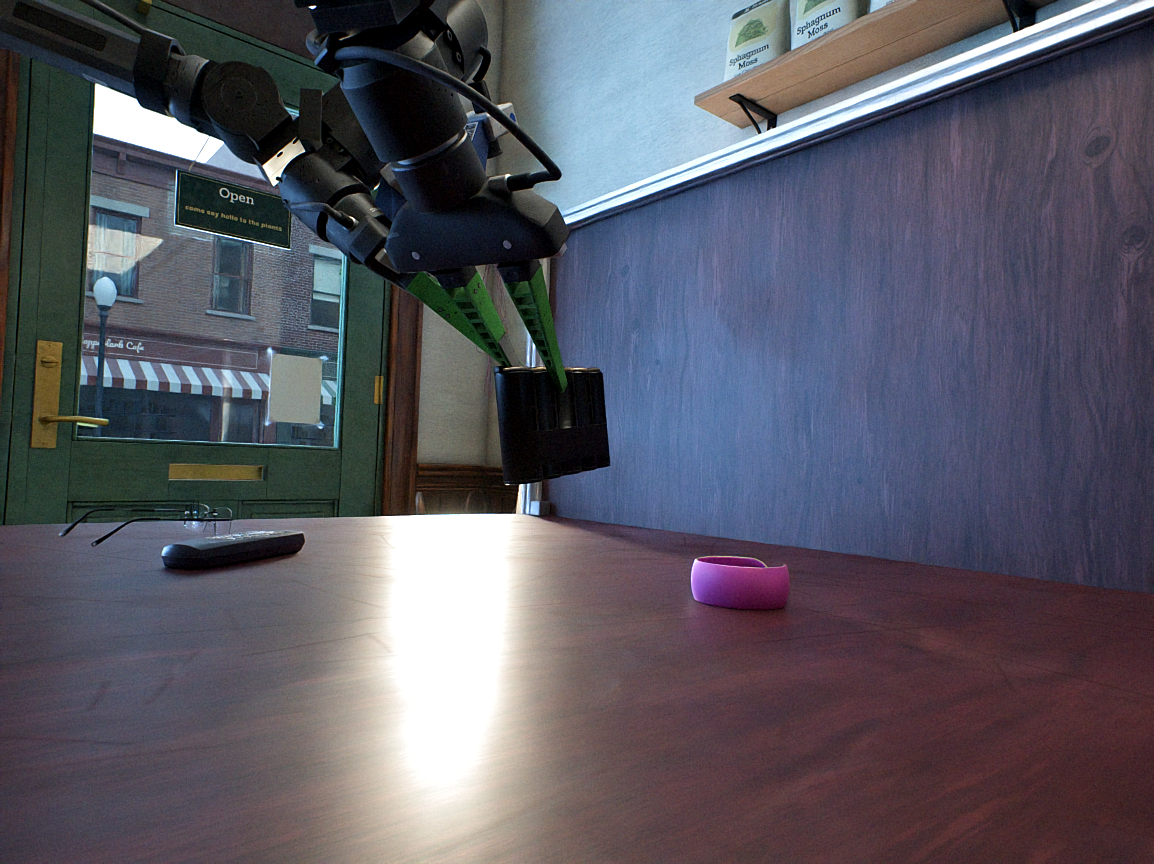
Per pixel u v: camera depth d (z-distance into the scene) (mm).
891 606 588
